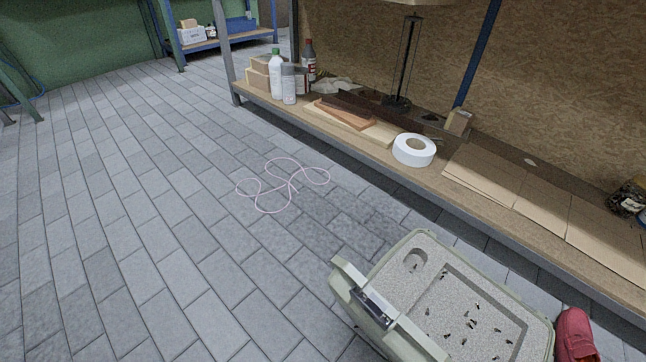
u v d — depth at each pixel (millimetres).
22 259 665
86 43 1779
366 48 1294
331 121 1039
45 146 1140
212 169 1044
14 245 699
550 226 664
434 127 1071
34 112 1300
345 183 1011
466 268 652
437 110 1201
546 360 469
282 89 1130
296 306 644
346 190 986
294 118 1119
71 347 510
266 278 700
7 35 1402
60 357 491
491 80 956
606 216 698
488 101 1008
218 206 892
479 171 845
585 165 842
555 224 670
